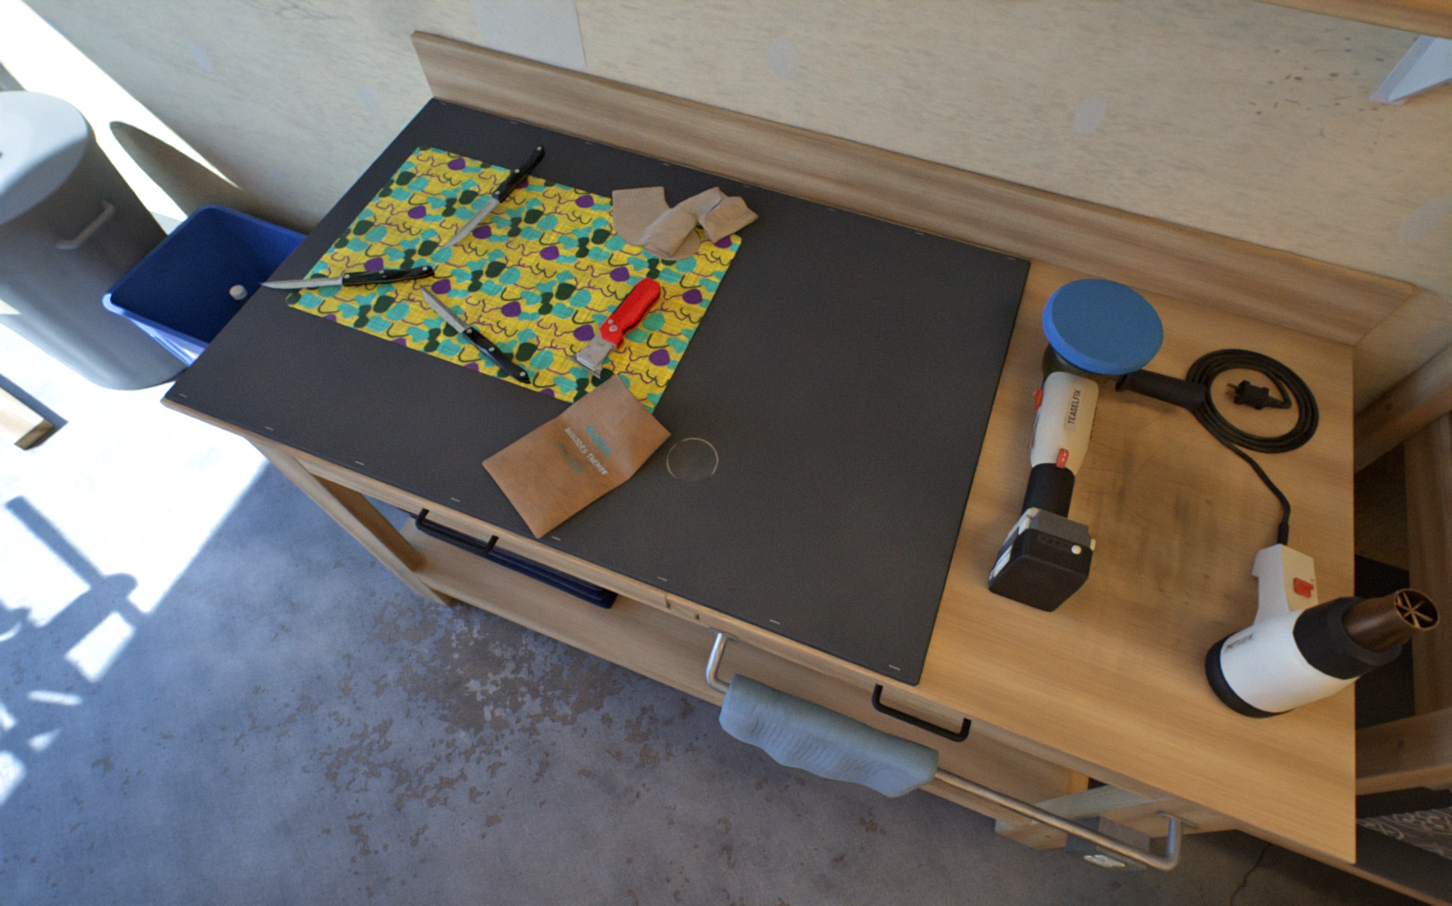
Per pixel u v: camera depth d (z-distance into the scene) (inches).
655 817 60.46
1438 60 29.28
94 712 64.60
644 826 60.15
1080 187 41.04
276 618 68.53
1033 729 32.21
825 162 44.97
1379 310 39.57
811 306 42.91
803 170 46.05
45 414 79.26
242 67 59.16
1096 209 41.15
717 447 38.47
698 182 47.83
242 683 65.73
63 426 78.53
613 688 65.38
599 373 40.06
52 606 69.16
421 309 42.78
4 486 75.16
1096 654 33.75
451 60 49.39
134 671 66.27
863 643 33.57
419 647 67.19
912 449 38.36
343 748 63.10
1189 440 39.08
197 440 77.65
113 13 59.65
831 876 58.39
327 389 40.30
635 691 65.25
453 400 39.92
